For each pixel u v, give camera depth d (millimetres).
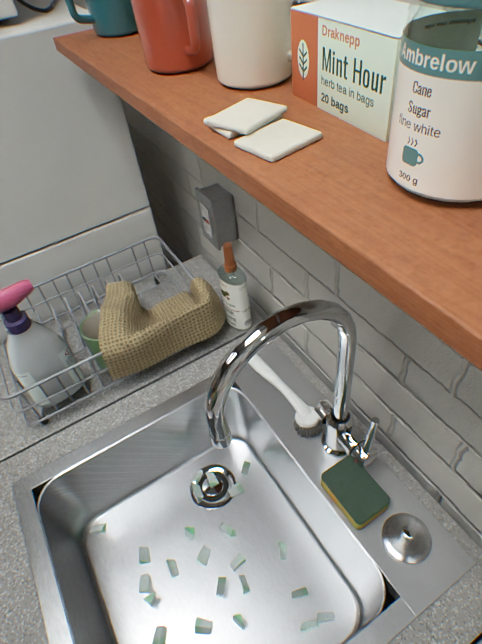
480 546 654
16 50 716
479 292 224
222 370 462
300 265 760
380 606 580
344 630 698
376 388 718
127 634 720
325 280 710
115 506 869
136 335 799
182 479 897
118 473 829
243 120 369
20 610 615
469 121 237
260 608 729
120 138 884
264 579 758
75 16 628
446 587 587
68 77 776
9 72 727
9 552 670
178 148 1017
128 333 808
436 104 240
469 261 241
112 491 847
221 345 927
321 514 720
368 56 325
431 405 609
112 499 859
